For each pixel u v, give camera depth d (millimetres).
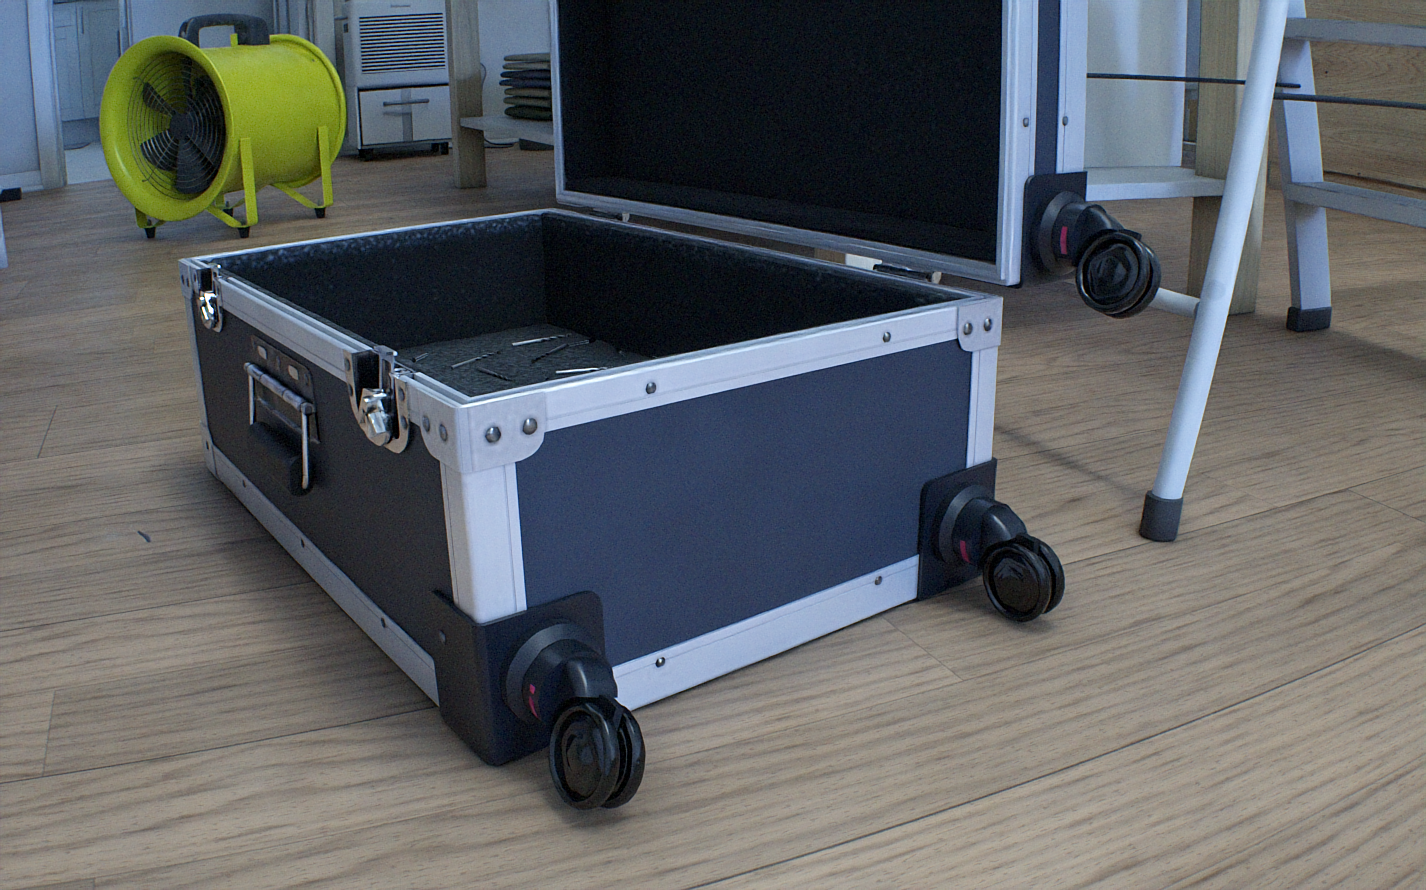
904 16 802
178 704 624
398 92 3817
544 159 3660
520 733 574
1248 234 1468
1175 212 2442
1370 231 2270
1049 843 504
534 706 546
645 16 1047
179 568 798
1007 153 693
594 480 569
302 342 684
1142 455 985
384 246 1020
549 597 570
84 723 600
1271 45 761
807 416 643
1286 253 1972
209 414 949
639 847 513
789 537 657
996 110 695
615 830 525
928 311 679
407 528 603
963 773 560
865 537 695
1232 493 896
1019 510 877
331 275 998
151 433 1094
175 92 2404
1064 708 612
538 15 4276
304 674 660
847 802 542
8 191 3440
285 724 608
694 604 628
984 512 707
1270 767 545
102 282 1903
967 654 672
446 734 602
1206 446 1004
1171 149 1592
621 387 563
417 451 568
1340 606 704
